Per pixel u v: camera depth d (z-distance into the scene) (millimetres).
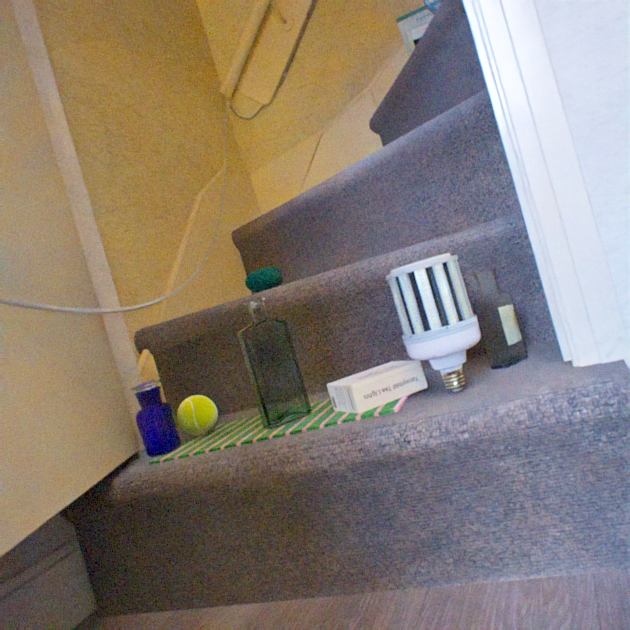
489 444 702
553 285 759
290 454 796
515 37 727
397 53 1733
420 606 724
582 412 658
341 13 1797
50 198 943
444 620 681
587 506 685
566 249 740
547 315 994
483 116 1016
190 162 1660
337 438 776
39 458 706
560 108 719
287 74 1876
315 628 742
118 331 1116
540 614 642
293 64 1866
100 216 1268
